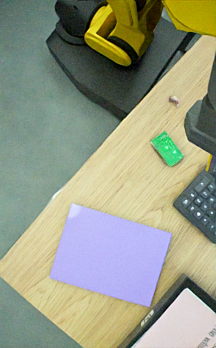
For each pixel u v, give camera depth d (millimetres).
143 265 707
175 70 743
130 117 731
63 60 1296
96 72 1301
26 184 1431
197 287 714
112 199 720
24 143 1439
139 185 725
